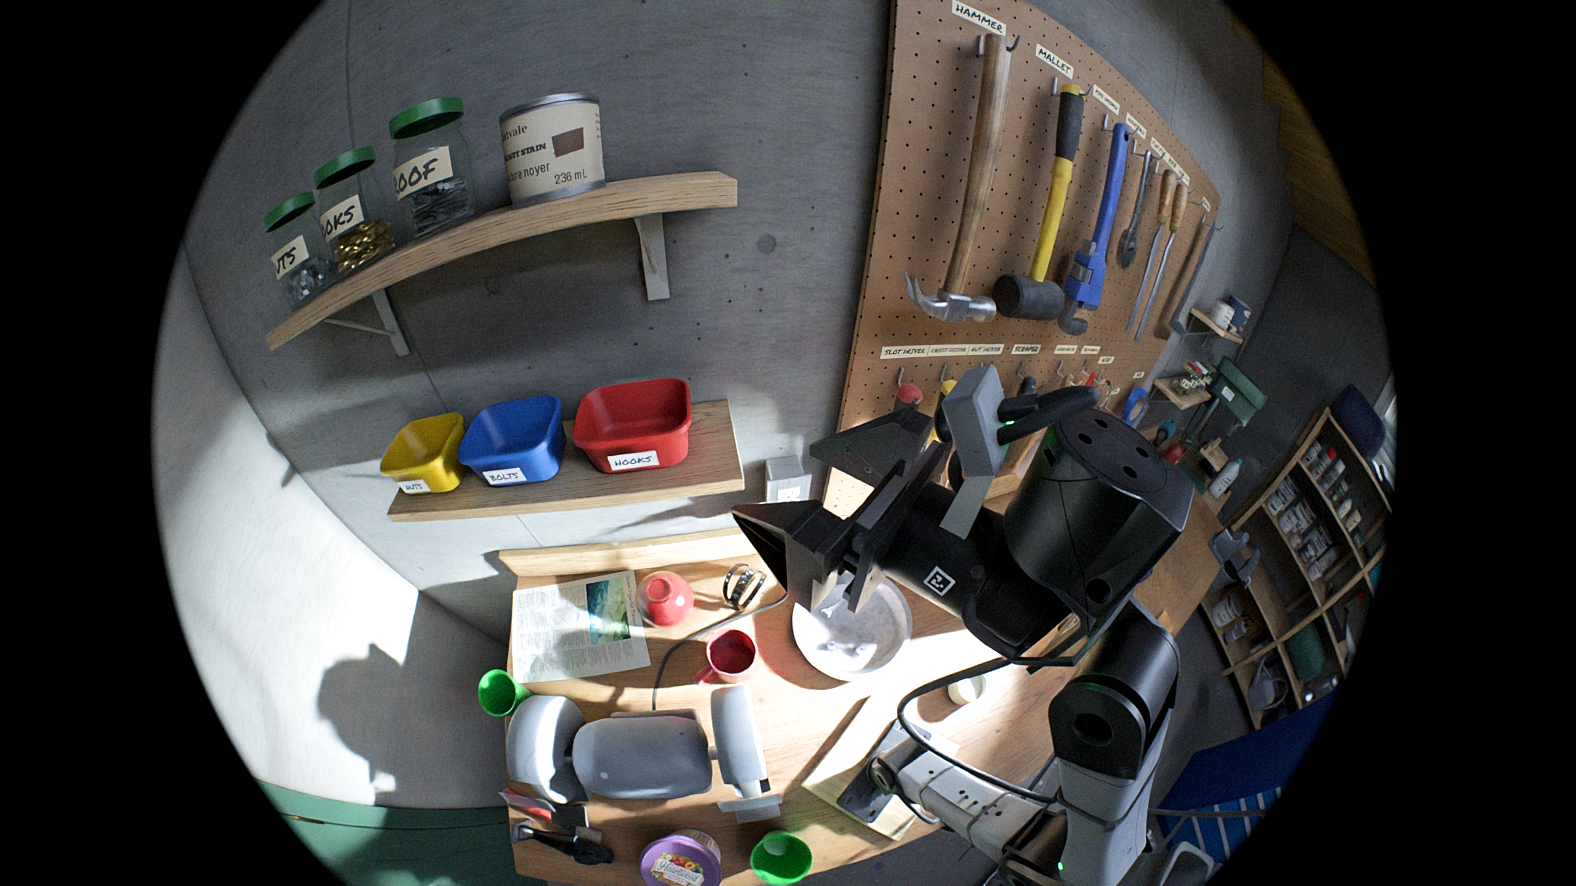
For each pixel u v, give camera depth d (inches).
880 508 6.70
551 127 5.94
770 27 7.69
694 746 13.31
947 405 5.11
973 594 5.91
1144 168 9.93
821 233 14.01
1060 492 4.12
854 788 15.14
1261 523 33.43
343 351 10.11
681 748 13.00
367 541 19.48
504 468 12.84
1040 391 23.18
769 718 19.55
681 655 22.58
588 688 19.76
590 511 22.70
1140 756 2.32
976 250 14.57
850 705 20.18
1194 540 26.36
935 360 18.87
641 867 8.85
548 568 25.24
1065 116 8.49
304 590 10.64
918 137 10.65
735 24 7.44
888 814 13.74
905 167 11.52
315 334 8.62
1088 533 3.77
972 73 8.58
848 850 12.29
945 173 11.80
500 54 5.71
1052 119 9.76
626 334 15.22
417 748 15.58
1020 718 17.69
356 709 11.00
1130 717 2.74
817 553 6.08
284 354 7.84
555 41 6.21
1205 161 10.14
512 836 8.87
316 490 14.17
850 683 21.39
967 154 11.22
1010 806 6.94
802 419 21.17
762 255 14.22
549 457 13.61
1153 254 13.69
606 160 10.09
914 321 16.83
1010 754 15.76
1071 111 8.14
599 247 12.32
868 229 14.19
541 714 12.50
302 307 5.17
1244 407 25.55
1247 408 24.93
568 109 5.90
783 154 11.42
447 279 10.78
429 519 12.43
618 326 14.86
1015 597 5.41
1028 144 10.80
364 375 11.50
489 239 6.63
